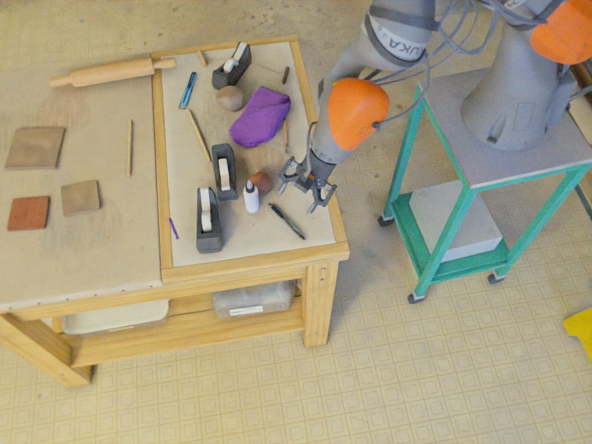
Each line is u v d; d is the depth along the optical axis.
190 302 1.947
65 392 1.990
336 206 1.442
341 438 1.911
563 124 1.544
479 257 2.031
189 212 1.430
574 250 2.293
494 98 1.423
